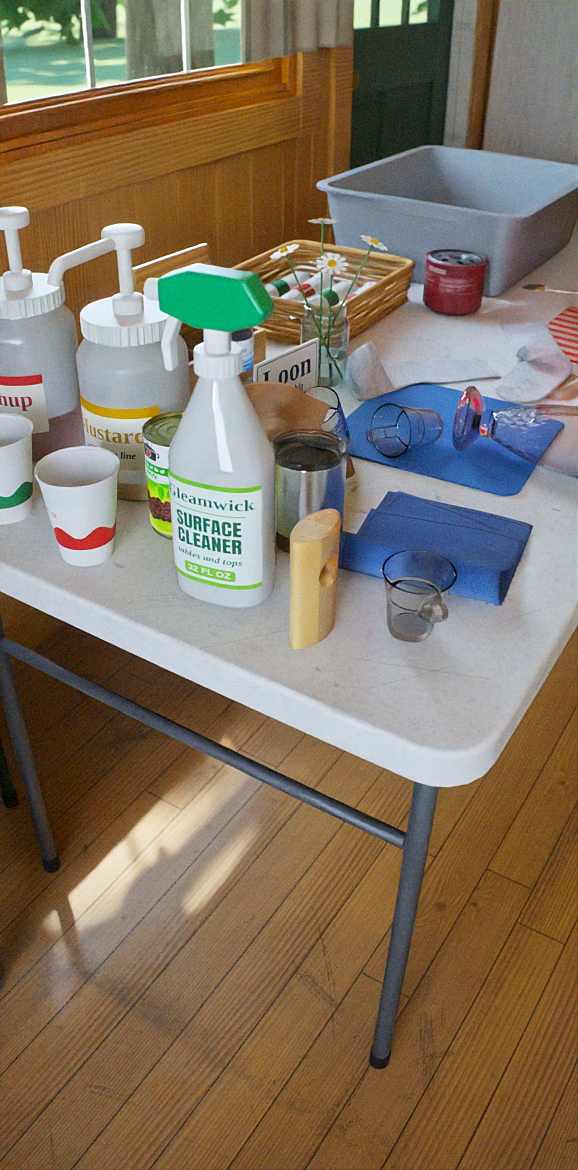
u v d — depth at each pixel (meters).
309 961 1.355
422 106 2.806
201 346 0.731
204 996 1.307
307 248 1.560
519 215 1.419
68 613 0.871
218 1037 1.254
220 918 1.416
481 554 0.883
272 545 0.819
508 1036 1.250
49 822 1.567
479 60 2.821
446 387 1.223
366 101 2.527
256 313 0.682
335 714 0.734
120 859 1.506
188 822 1.571
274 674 0.768
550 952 1.359
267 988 1.318
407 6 2.533
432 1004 1.294
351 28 1.998
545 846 1.524
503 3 2.777
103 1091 1.187
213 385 0.729
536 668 0.774
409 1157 1.116
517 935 1.385
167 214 1.855
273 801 1.610
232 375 0.725
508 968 1.339
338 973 1.338
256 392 0.992
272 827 1.564
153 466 0.888
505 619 0.827
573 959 1.348
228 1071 1.213
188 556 0.819
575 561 0.901
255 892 1.456
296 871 1.490
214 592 0.829
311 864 1.501
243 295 0.678
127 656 1.923
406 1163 1.109
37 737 1.732
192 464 0.761
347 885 1.467
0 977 1.283
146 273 1.115
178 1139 1.136
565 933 1.386
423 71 2.722
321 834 1.551
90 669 1.889
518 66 2.842
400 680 0.762
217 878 1.478
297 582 0.751
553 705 1.803
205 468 0.757
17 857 1.505
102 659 1.915
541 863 1.496
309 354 1.106
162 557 0.905
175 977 1.331
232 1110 1.168
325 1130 1.146
